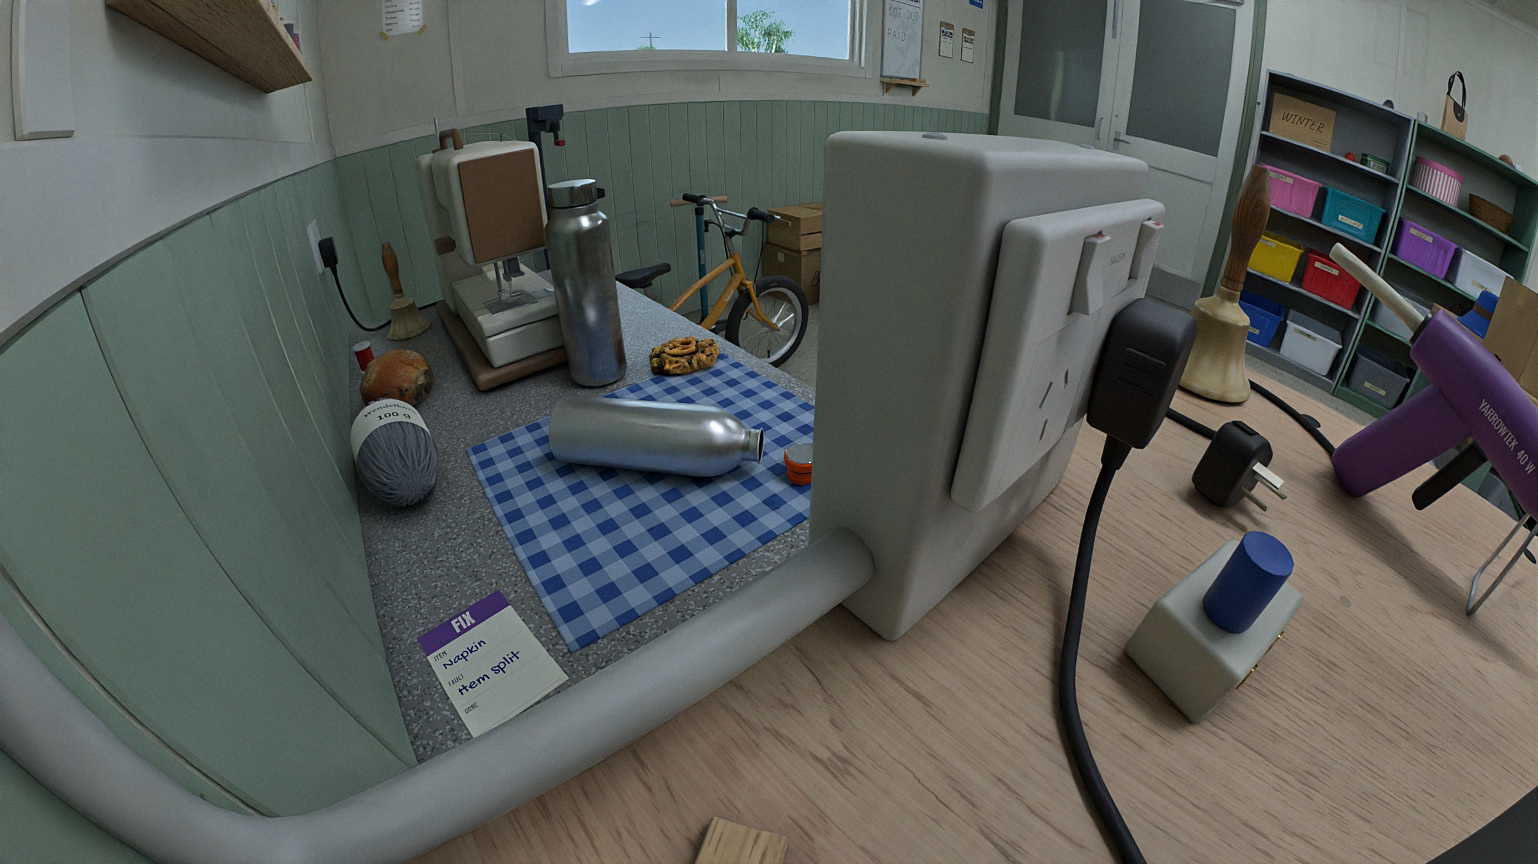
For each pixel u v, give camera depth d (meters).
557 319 0.640
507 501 0.455
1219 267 2.827
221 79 0.223
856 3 2.565
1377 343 2.094
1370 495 0.216
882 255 0.116
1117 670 0.154
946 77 3.234
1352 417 1.974
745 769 0.134
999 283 0.104
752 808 0.124
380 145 1.473
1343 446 0.219
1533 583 0.119
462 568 0.385
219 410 0.177
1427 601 0.144
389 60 1.351
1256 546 0.123
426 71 1.461
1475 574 0.145
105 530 0.069
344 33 1.191
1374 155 1.741
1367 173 1.758
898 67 2.913
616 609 0.364
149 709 0.061
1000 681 0.156
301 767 0.122
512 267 0.599
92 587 0.057
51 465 0.051
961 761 0.134
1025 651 0.165
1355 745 0.105
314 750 0.139
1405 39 1.252
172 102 0.142
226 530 0.149
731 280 1.893
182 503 0.120
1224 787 0.110
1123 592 0.183
